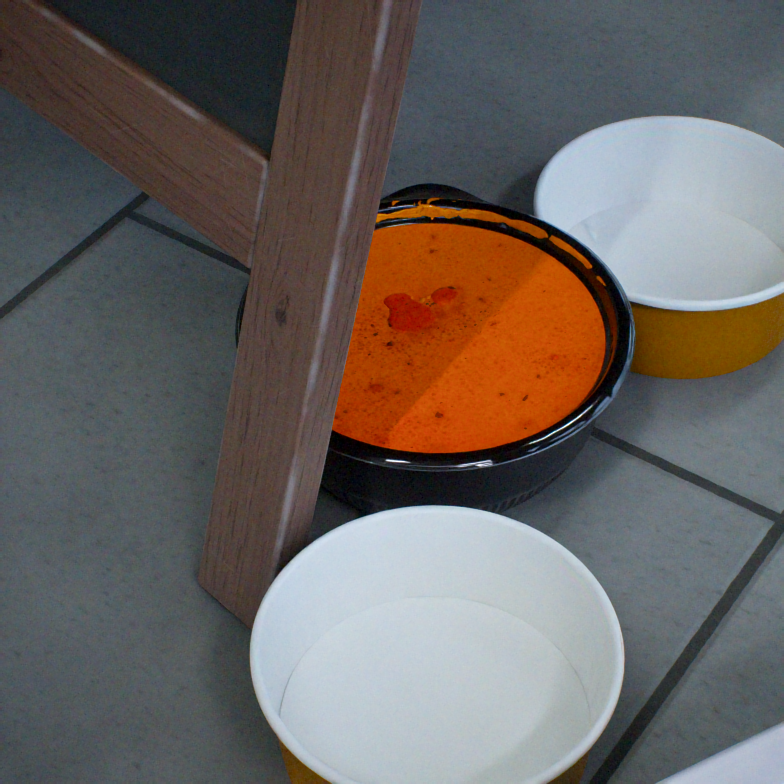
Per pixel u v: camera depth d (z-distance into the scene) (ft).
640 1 3.896
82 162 3.518
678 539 2.868
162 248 3.345
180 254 3.333
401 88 2.260
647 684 2.677
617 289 2.927
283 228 2.405
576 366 2.848
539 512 2.906
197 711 2.644
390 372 2.838
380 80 2.223
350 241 2.351
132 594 2.792
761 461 2.982
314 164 2.327
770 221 3.305
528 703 2.618
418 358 2.860
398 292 2.965
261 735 2.616
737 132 3.268
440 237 3.059
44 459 2.984
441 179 3.483
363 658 2.672
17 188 3.464
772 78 3.706
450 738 2.577
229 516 2.673
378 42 2.190
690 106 3.641
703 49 3.775
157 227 3.385
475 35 3.810
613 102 3.650
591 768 2.578
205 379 3.112
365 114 2.242
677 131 3.302
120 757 2.590
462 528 2.663
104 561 2.837
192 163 2.503
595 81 3.699
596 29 3.825
